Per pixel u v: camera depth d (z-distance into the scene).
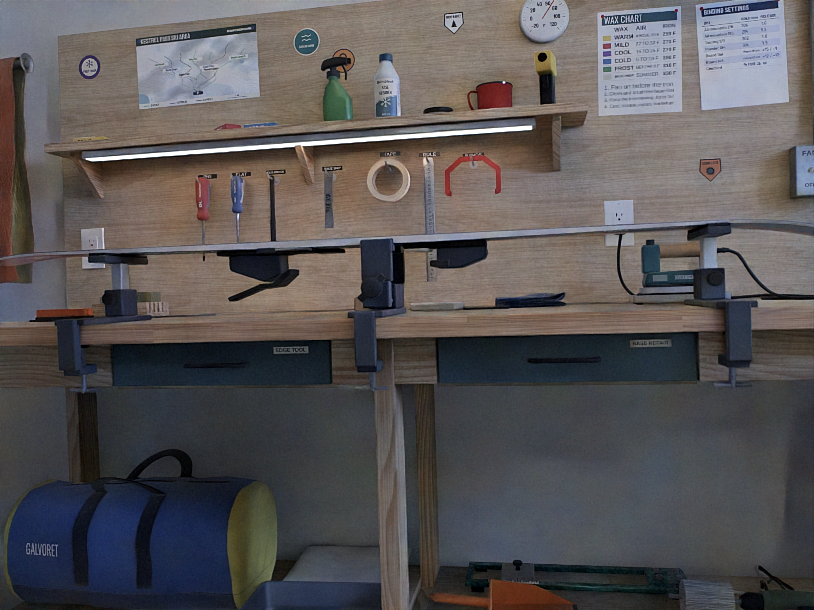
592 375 1.265
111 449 2.074
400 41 1.875
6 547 1.640
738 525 1.772
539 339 1.281
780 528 1.755
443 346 1.312
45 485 1.771
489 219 1.844
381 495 1.338
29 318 2.112
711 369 1.230
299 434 1.971
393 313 1.357
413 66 1.871
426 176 1.839
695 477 1.788
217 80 1.967
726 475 1.774
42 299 2.103
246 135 1.805
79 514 1.616
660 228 1.323
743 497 1.768
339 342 1.347
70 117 2.051
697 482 1.787
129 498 1.646
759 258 1.730
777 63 1.712
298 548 1.978
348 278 1.914
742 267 1.738
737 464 1.769
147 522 1.586
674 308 1.238
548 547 1.856
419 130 1.742
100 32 2.028
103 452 2.079
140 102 2.009
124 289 1.522
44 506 1.660
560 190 1.811
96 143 1.880
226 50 1.960
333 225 1.870
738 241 1.738
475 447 1.885
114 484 1.738
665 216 1.767
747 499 1.767
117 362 1.430
